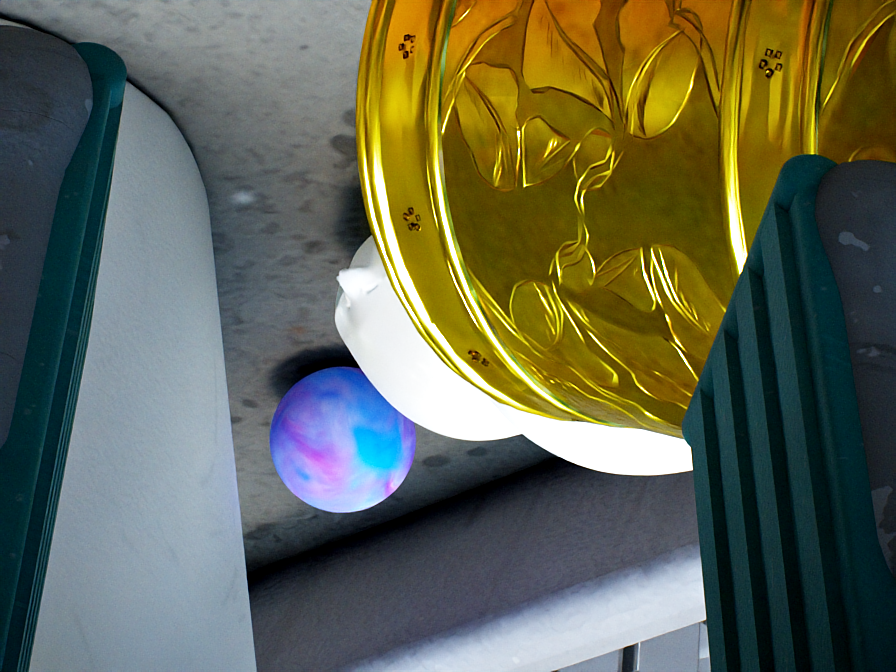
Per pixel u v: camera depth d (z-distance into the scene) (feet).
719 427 0.525
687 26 1.256
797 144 1.193
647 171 1.275
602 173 1.301
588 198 1.313
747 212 1.219
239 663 1.643
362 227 1.970
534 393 1.467
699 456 0.538
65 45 0.488
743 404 0.518
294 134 1.858
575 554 2.167
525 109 1.342
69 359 0.447
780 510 0.476
